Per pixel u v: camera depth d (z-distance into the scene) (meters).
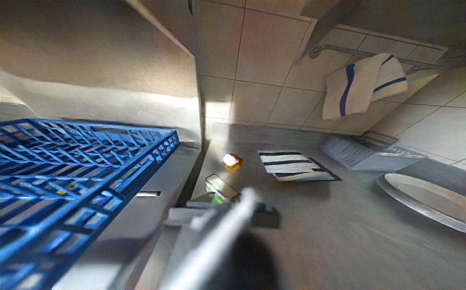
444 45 0.356
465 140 0.360
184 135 0.526
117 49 0.304
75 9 0.253
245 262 0.056
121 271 0.079
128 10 0.256
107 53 0.309
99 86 0.368
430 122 0.426
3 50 0.299
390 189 0.333
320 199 0.306
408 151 0.440
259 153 0.456
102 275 0.208
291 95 0.463
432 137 0.418
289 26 0.321
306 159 0.481
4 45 0.292
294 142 0.615
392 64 0.345
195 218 0.129
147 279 0.203
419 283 0.177
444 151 0.392
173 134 0.408
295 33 0.332
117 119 0.457
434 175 0.397
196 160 0.493
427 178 0.410
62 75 0.343
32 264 0.121
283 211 0.261
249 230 0.075
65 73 0.340
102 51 0.306
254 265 0.057
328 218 0.258
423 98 0.447
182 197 0.353
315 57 0.372
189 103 0.417
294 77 0.416
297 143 0.621
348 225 0.249
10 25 0.268
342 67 0.397
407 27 0.300
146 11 0.132
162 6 0.158
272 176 0.369
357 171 0.459
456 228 0.250
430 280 0.181
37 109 0.418
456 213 0.284
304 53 0.353
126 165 0.224
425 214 0.276
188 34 0.256
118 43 0.295
